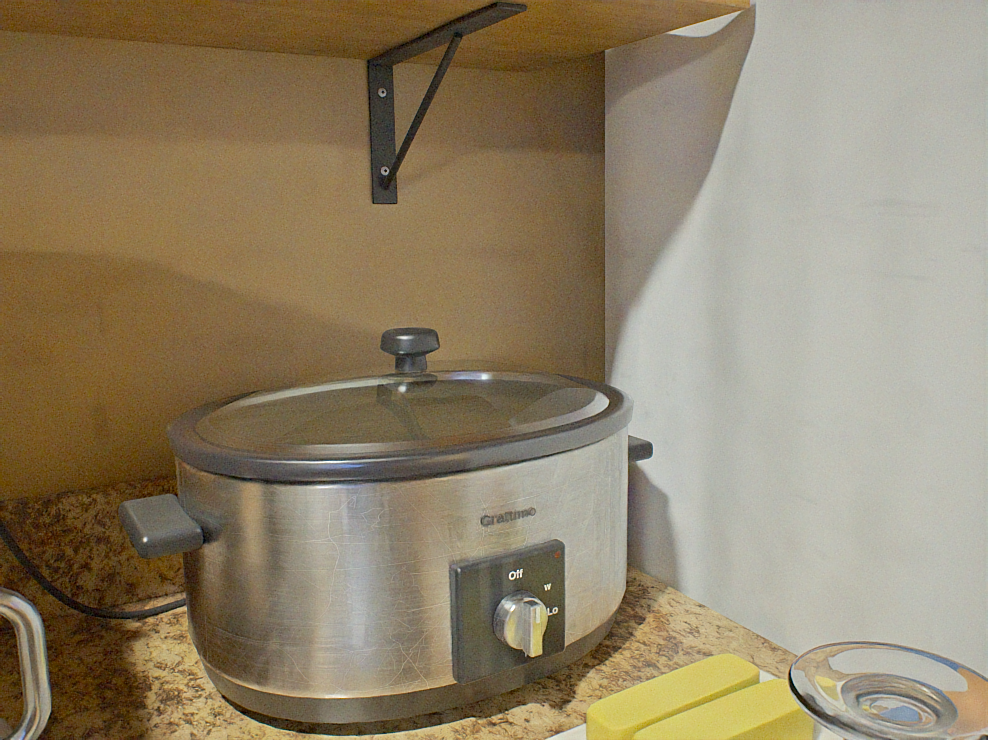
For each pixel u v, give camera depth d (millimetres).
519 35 691
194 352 749
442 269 854
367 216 809
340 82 779
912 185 531
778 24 609
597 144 923
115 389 722
